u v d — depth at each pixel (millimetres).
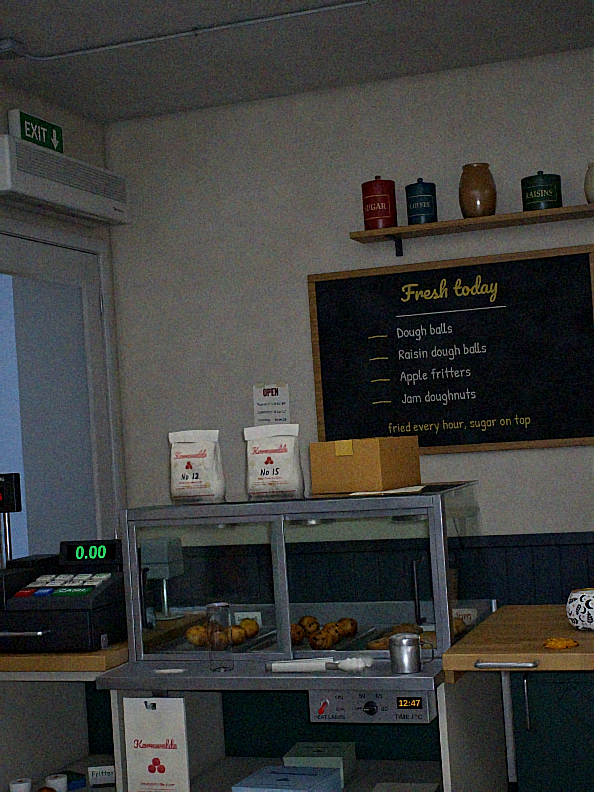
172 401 5250
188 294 5228
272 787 3133
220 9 4014
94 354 5145
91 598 3306
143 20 4070
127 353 5317
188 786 3121
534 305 4757
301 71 4767
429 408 4886
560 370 4725
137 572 3325
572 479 4723
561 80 4738
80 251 5119
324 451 3308
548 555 4752
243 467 5148
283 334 5093
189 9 3994
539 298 4751
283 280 5093
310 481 5055
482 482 4832
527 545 4769
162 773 3140
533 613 3442
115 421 5238
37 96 4863
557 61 4743
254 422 5133
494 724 3456
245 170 5147
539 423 4750
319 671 3007
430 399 4885
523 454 4782
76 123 5136
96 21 4049
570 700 3499
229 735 3839
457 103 4865
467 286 4839
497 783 3438
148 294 5287
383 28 4316
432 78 4897
